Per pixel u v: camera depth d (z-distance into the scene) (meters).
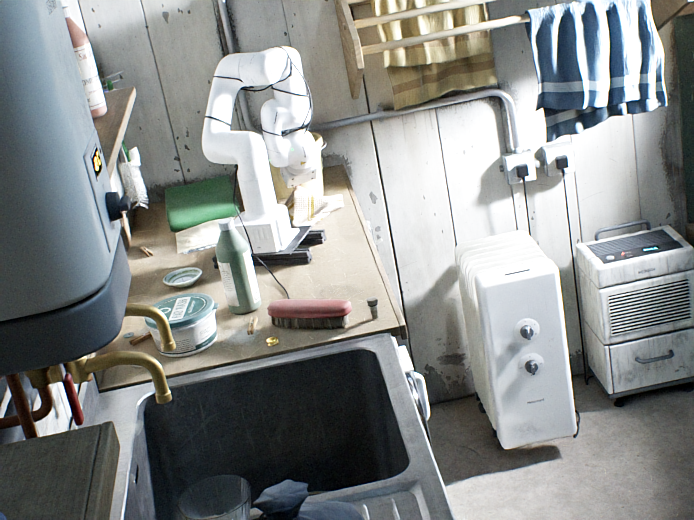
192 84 3.310
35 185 1.137
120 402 2.223
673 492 3.112
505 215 3.560
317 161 3.114
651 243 3.472
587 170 3.535
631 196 3.581
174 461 2.295
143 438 2.172
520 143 3.480
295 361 2.256
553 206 3.565
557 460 3.358
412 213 3.524
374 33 3.313
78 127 1.226
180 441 2.287
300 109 2.813
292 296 2.543
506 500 3.219
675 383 3.539
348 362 2.267
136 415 2.165
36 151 1.129
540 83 3.023
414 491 1.763
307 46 3.306
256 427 2.293
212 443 2.295
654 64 3.029
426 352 3.701
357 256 2.696
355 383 2.283
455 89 3.292
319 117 3.385
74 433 1.104
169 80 3.299
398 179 3.480
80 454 1.062
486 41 3.205
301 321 2.367
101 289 1.228
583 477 3.254
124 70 3.275
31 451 1.086
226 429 2.288
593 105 3.042
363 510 1.740
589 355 3.675
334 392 2.285
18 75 1.103
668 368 3.518
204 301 2.386
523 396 3.263
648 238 3.505
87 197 1.199
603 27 2.973
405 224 3.535
